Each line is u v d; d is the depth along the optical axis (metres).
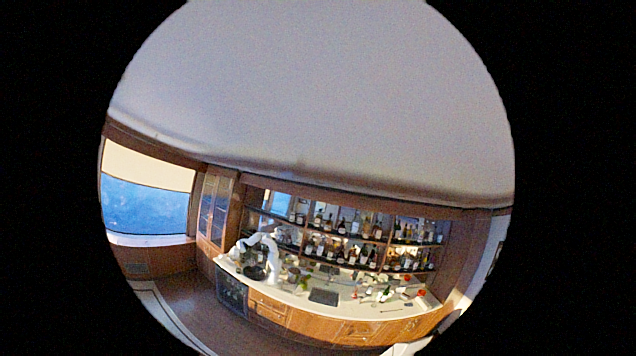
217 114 0.210
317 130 0.221
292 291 1.010
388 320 0.543
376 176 0.442
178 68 0.077
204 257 1.370
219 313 0.811
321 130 0.218
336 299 1.053
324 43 0.068
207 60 0.081
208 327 0.460
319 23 0.051
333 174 0.361
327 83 0.113
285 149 0.368
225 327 0.612
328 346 0.562
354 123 0.173
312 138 0.258
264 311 0.865
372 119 0.151
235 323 0.761
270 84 0.126
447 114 0.081
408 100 0.097
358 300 0.915
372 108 0.131
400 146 0.192
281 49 0.079
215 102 0.168
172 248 1.067
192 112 0.202
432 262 0.901
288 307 0.836
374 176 0.449
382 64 0.072
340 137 0.227
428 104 0.087
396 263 1.086
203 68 0.091
